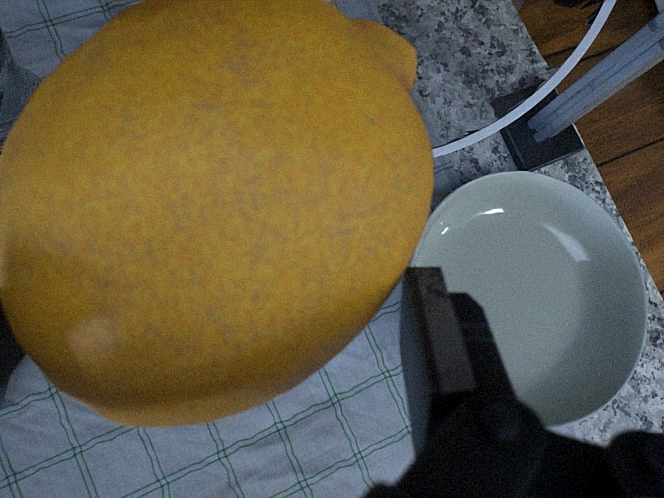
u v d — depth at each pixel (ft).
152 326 0.273
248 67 0.269
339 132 0.278
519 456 0.227
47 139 0.280
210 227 0.263
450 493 0.212
